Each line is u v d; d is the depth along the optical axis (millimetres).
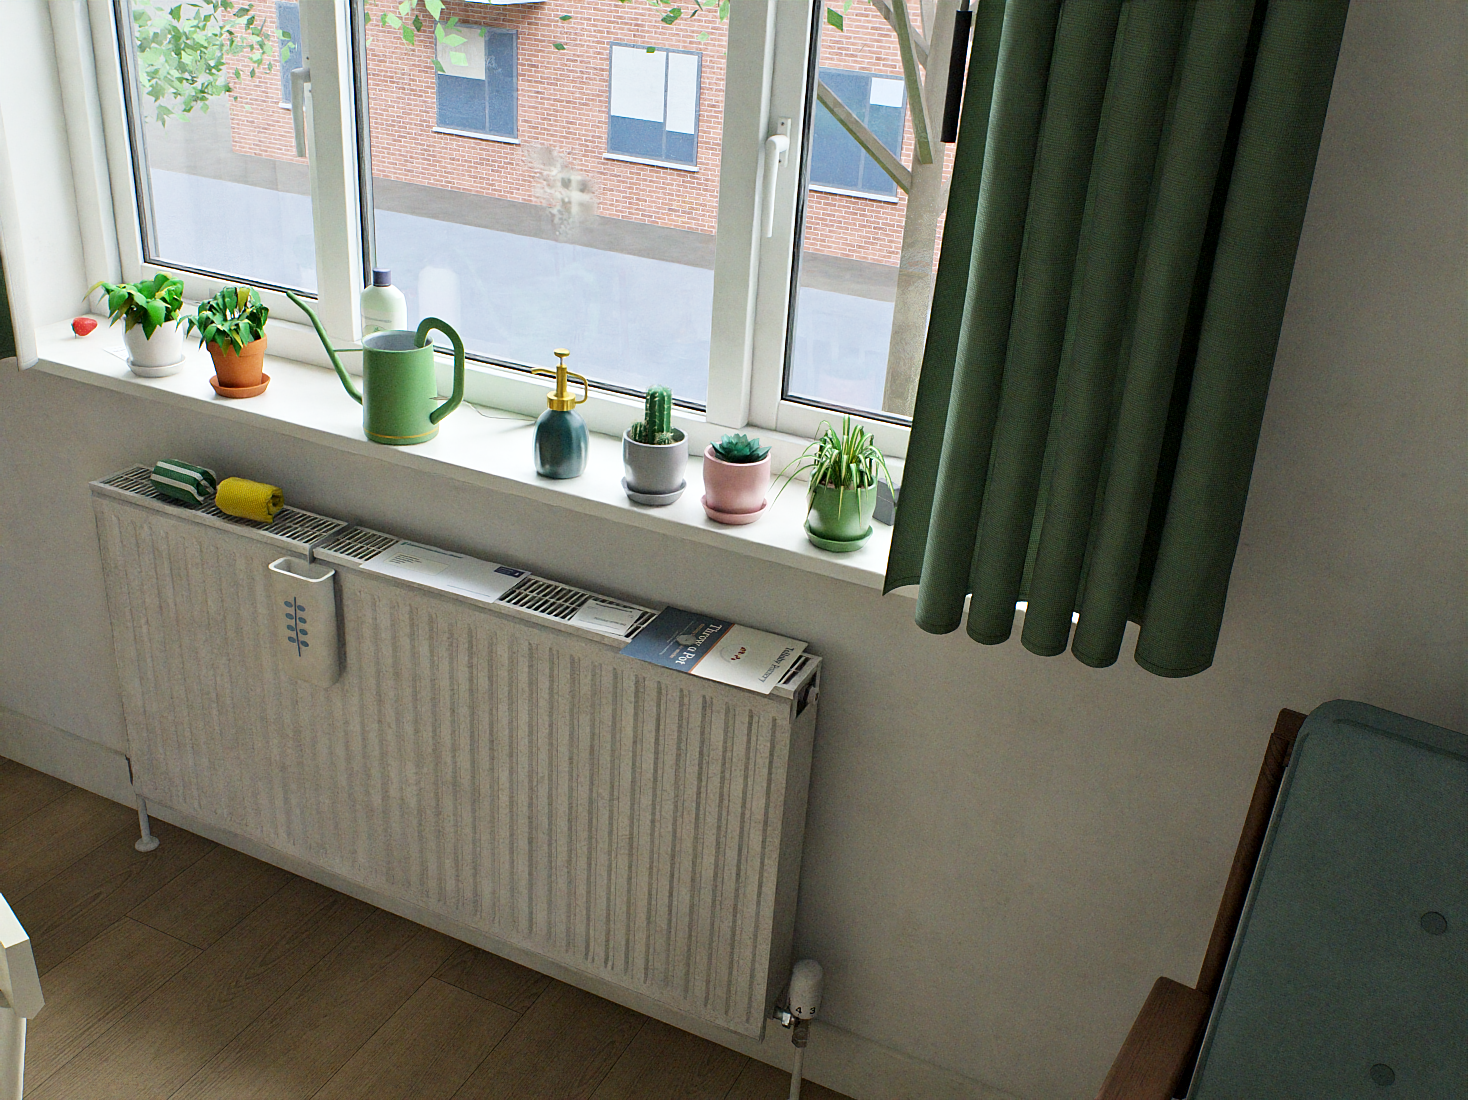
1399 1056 1395
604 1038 2219
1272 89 1263
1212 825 1732
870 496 1765
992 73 1444
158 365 2203
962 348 1455
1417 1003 1382
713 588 1922
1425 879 1367
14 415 2417
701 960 2007
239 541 2098
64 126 2351
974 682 1802
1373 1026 1405
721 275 1933
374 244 2227
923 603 1576
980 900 1923
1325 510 1535
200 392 2164
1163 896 1798
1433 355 1432
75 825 2612
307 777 2231
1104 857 1814
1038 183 1373
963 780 1863
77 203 2405
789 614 1884
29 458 2442
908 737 1876
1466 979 1358
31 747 2737
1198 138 1291
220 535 2111
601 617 1907
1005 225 1385
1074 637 1557
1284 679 1624
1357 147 1393
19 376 2374
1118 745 1747
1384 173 1391
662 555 1938
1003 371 1476
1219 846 1738
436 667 2026
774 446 1996
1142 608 1622
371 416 2012
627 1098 2113
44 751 2723
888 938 2017
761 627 1911
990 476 1611
